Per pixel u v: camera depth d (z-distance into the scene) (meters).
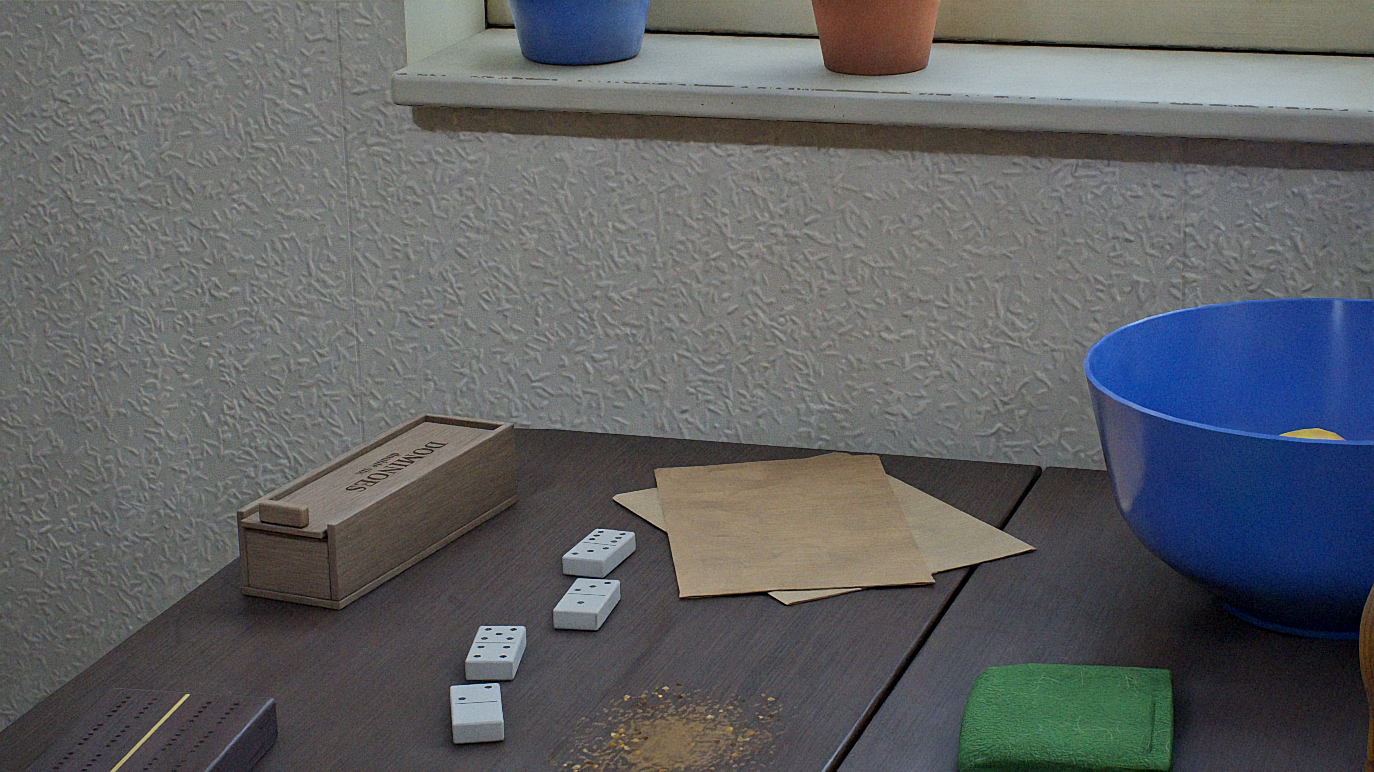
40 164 2.002
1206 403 1.667
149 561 2.061
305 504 1.639
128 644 1.571
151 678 1.525
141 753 1.380
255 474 2.016
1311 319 1.674
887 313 1.843
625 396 1.914
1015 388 1.831
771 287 1.862
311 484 1.672
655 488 1.784
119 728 1.408
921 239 1.823
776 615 1.585
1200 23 1.866
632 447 1.865
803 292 1.857
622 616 1.590
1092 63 1.837
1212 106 1.717
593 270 1.897
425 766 1.412
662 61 1.880
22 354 2.047
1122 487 1.540
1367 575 1.466
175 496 2.040
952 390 1.844
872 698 1.475
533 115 1.881
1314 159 1.736
